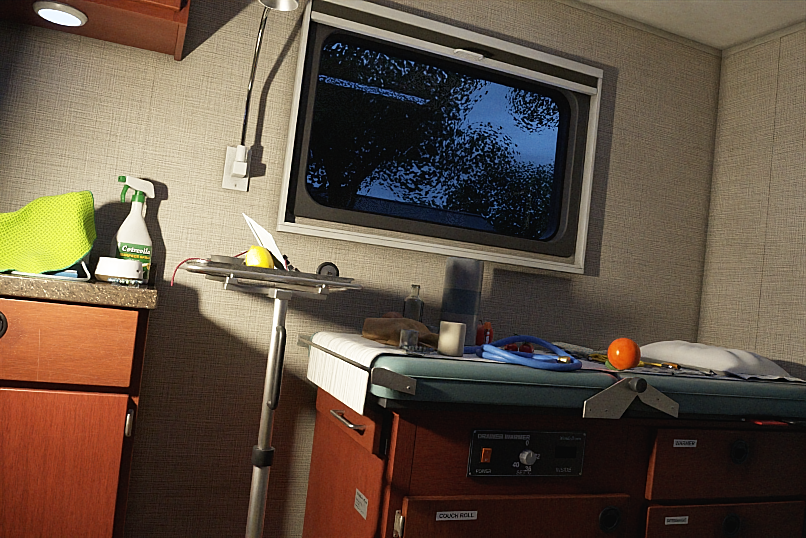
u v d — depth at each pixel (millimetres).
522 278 2198
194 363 1809
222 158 1835
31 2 1499
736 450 1674
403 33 1999
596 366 1657
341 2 1915
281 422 1900
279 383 1169
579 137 2271
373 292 2003
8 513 1240
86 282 1309
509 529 1400
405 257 2041
